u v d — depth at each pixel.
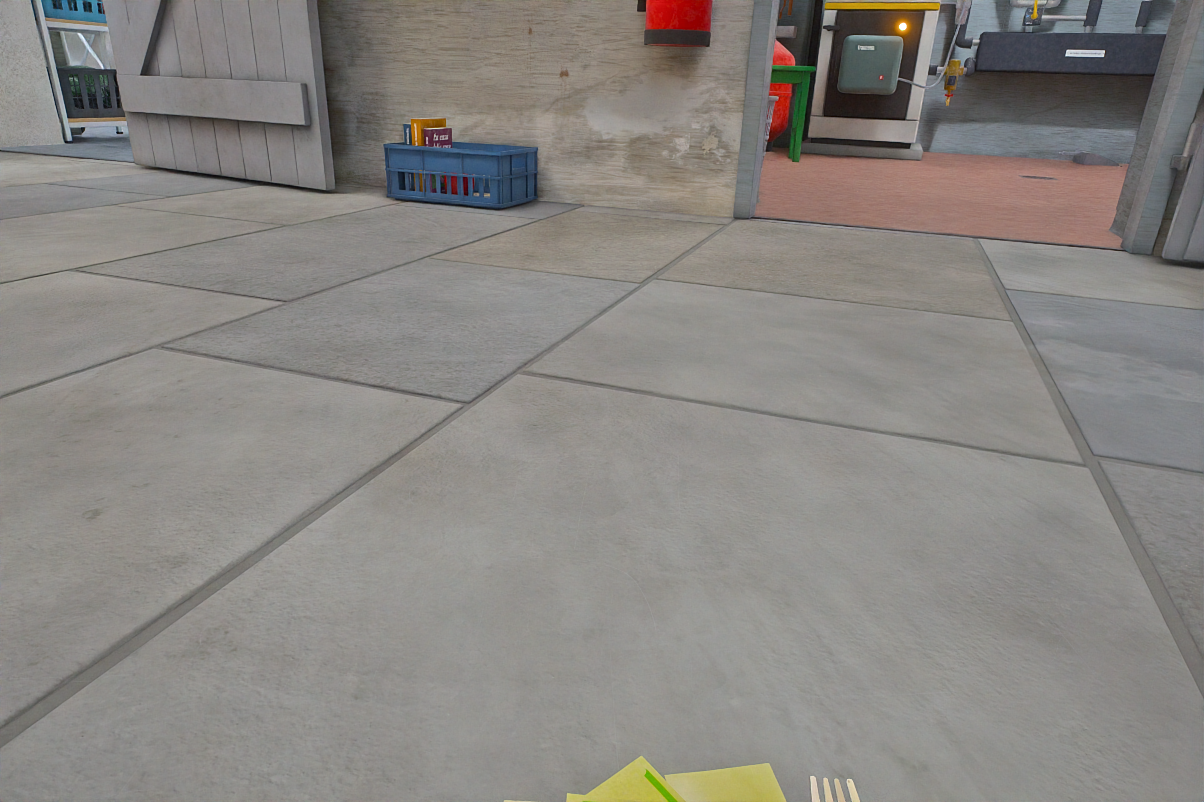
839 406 0.830
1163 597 0.532
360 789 0.360
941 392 0.882
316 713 0.402
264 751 0.378
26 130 3.173
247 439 0.700
